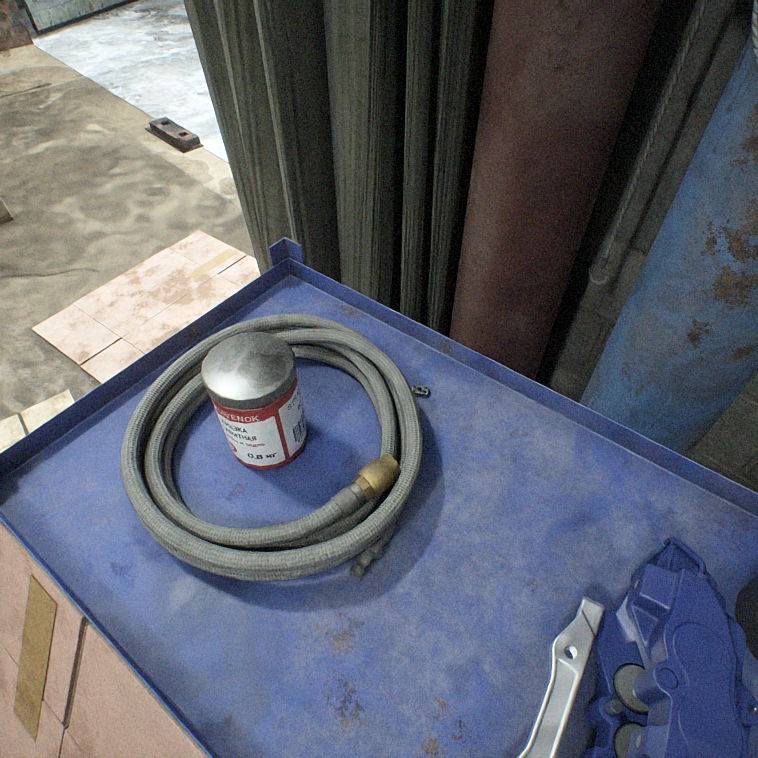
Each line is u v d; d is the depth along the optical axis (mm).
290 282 752
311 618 450
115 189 2365
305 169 998
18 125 2811
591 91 693
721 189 613
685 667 300
